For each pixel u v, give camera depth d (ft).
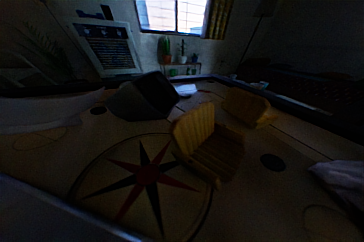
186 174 0.448
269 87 6.018
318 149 0.592
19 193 0.332
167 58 5.405
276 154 0.552
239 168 0.481
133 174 0.438
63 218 0.292
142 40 4.934
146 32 4.723
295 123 0.782
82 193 0.378
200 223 0.329
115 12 3.976
